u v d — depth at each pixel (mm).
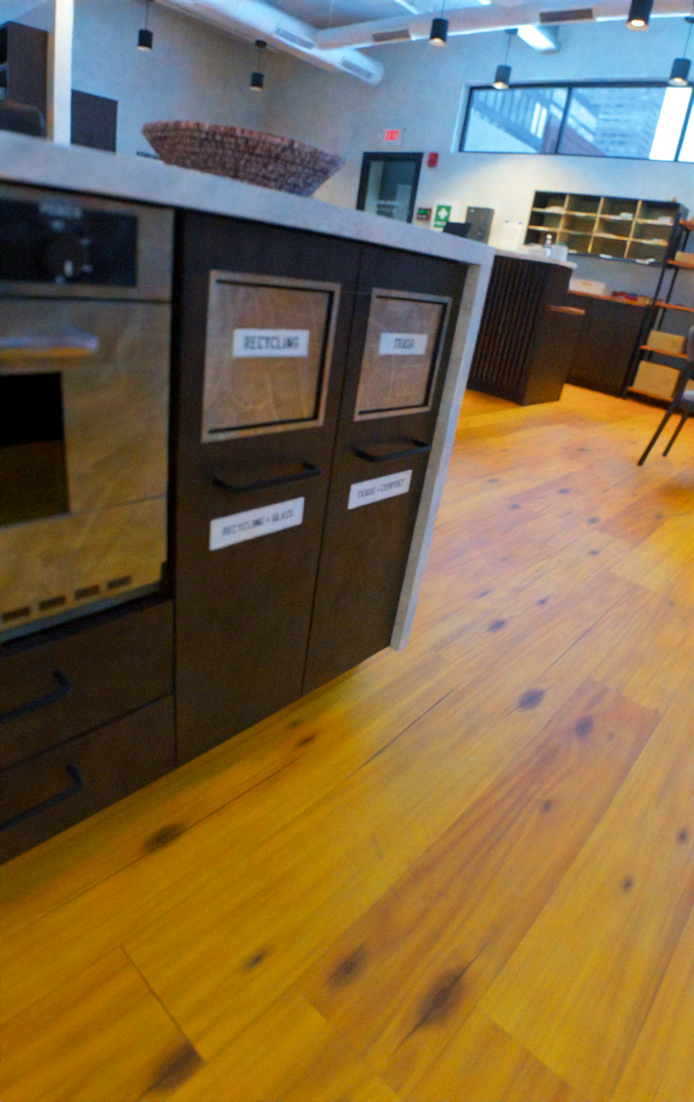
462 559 1779
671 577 1885
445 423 960
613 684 1301
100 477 553
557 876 834
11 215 411
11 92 3811
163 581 688
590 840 901
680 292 5224
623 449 3487
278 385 685
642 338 5133
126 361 527
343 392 768
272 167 757
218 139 712
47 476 552
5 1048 529
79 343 442
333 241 654
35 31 3748
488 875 823
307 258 637
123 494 580
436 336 883
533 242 5917
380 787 948
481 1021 636
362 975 670
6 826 573
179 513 642
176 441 607
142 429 568
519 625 1478
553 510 2302
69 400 501
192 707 784
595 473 2895
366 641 1082
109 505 572
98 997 597
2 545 504
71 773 650
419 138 6633
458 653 1329
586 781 1019
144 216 487
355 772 969
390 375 836
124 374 531
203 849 795
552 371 4403
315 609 915
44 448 539
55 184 407
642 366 5238
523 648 1385
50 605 576
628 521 2320
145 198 460
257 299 615
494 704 1183
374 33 5155
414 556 1070
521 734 1112
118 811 827
